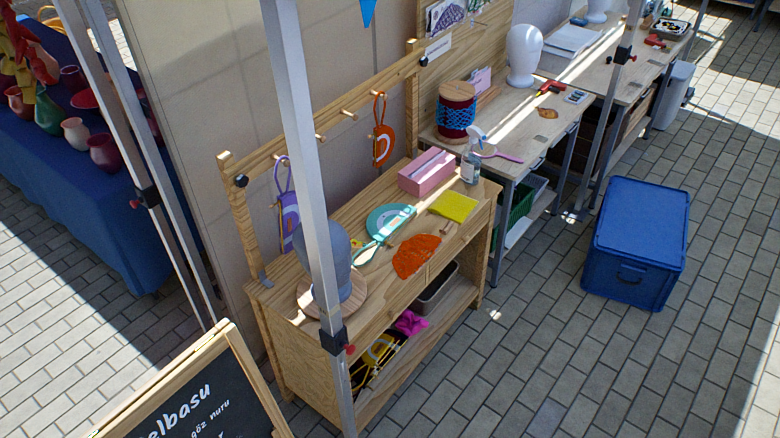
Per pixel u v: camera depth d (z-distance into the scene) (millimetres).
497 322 2623
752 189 3278
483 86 2618
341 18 1871
